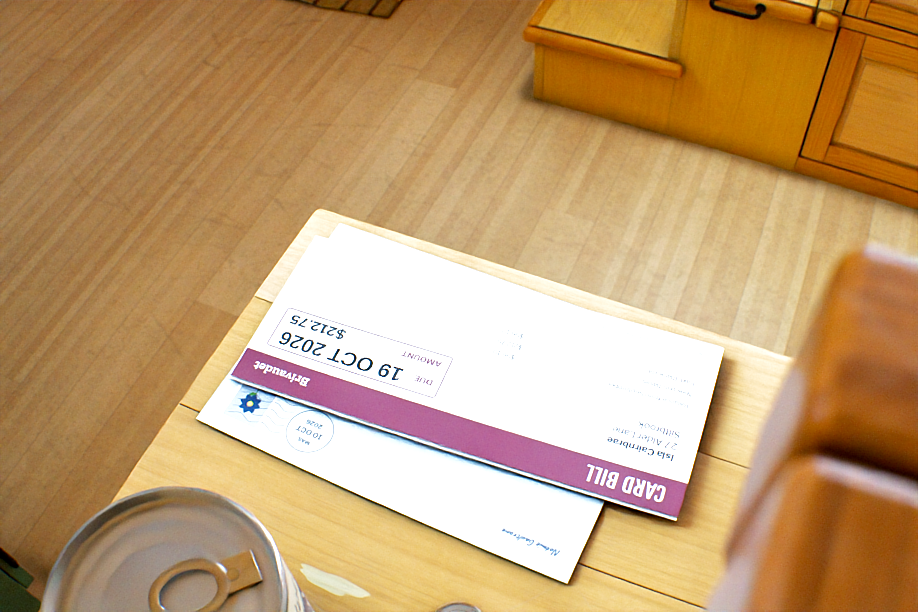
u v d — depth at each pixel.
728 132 1.713
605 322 0.437
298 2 2.097
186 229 1.663
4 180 1.765
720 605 0.074
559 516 0.381
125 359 1.489
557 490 0.389
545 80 1.805
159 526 0.270
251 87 1.908
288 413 0.415
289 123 1.832
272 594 0.257
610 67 1.712
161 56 1.991
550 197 1.687
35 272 1.611
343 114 1.843
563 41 1.682
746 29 1.520
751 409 0.412
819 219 1.642
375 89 1.888
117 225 1.676
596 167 1.732
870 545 0.059
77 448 1.386
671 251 1.602
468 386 0.419
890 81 1.477
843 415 0.065
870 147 1.600
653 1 1.750
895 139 1.562
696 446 0.395
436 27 2.016
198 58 1.979
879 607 0.056
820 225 1.633
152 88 1.922
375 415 0.409
